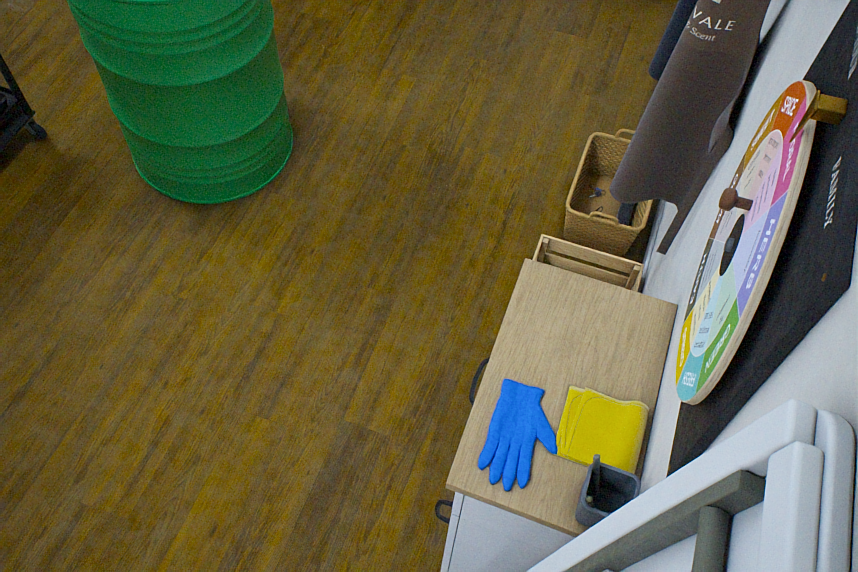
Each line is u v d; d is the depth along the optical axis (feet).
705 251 4.788
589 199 10.241
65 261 9.517
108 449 8.346
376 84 11.227
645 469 5.385
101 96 10.898
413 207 10.116
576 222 9.513
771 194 3.587
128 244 9.672
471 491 5.340
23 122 10.096
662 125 6.992
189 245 9.694
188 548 7.857
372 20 11.901
